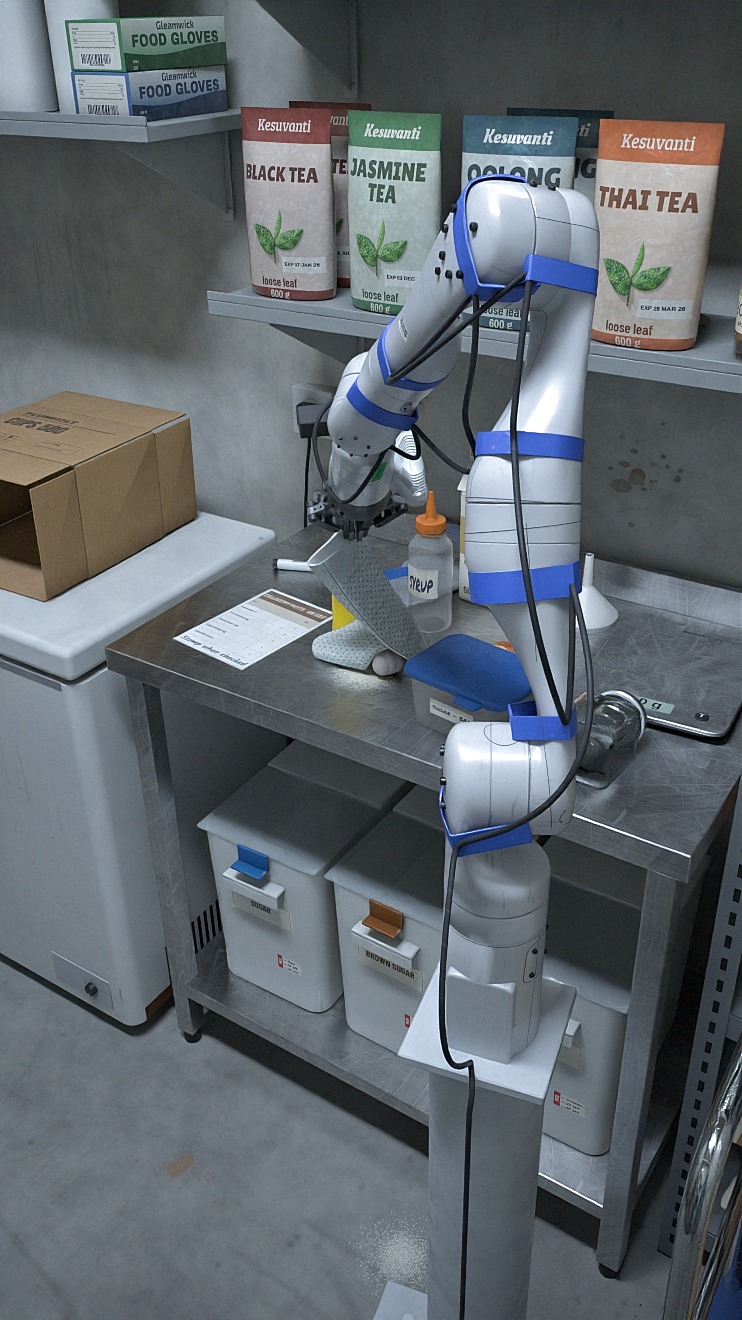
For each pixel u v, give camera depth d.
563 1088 1.660
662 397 1.625
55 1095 2.010
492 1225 1.145
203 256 1.975
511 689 1.392
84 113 1.651
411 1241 1.761
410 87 1.633
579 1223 1.780
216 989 2.006
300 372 1.967
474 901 0.948
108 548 1.895
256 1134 1.932
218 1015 2.161
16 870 2.063
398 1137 1.921
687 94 1.434
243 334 2.001
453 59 1.580
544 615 0.872
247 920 1.927
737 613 1.678
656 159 1.296
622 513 1.741
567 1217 1.790
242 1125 1.949
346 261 1.681
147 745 1.759
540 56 1.513
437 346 0.873
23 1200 1.835
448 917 0.891
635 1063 1.463
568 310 0.863
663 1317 1.005
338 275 1.697
